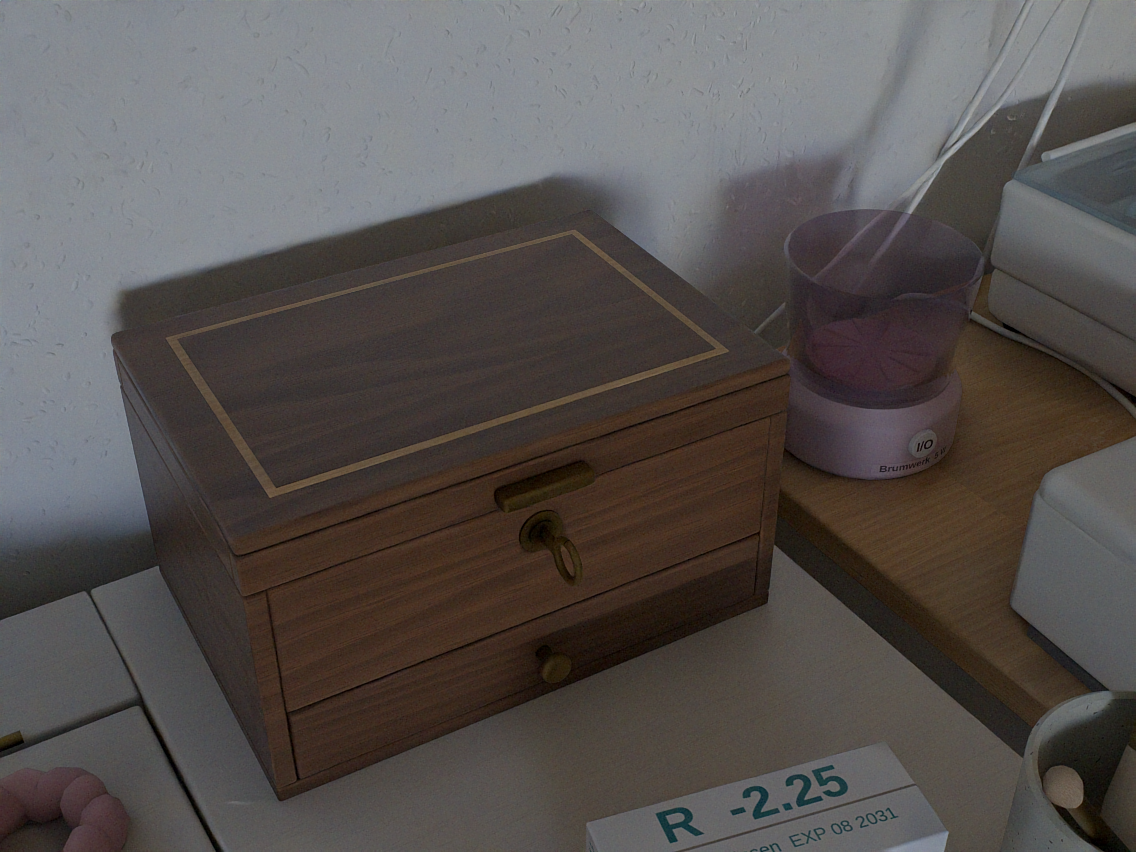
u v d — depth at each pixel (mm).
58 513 690
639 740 596
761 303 883
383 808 567
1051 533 611
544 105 725
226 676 593
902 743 594
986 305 894
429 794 573
